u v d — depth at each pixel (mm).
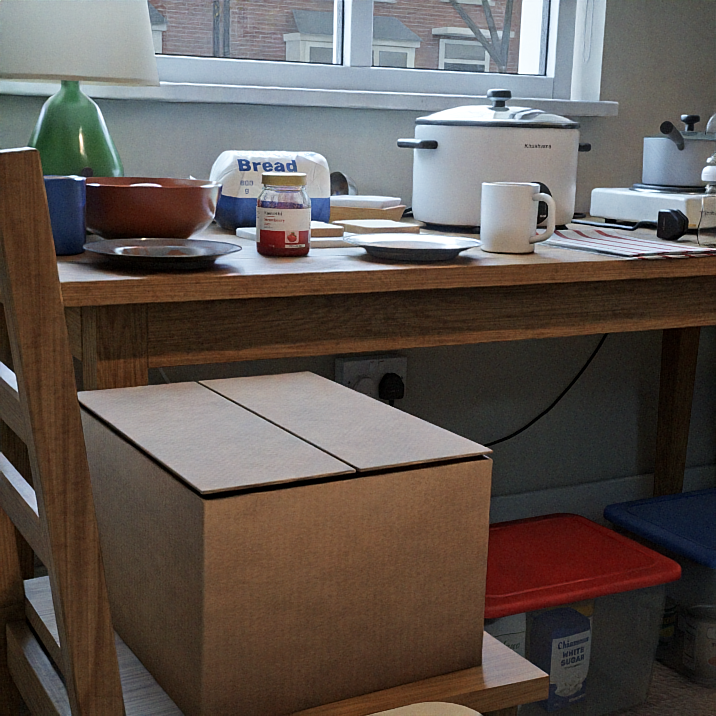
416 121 1956
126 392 1163
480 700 994
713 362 2801
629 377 2683
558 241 1740
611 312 1665
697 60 2594
